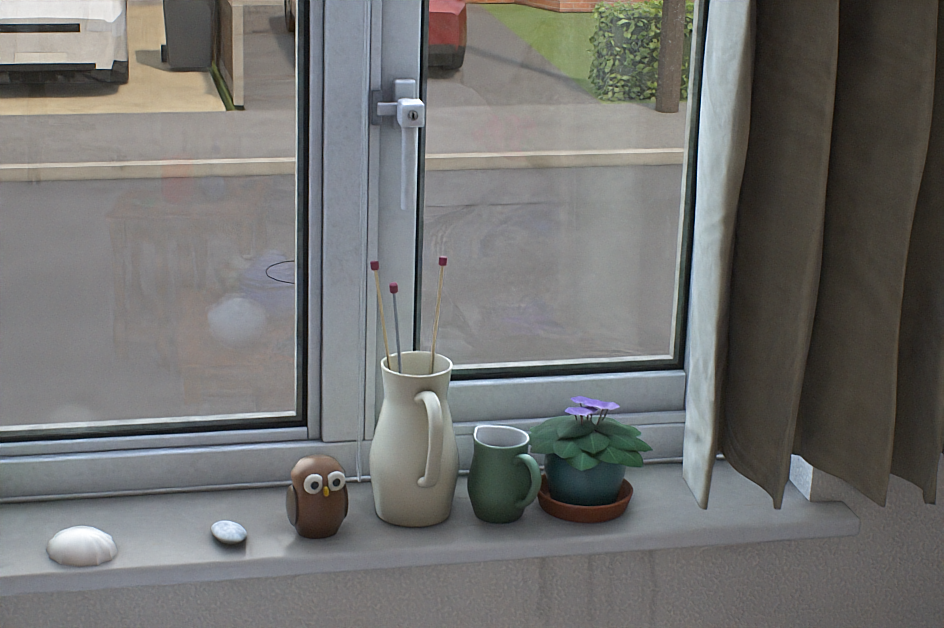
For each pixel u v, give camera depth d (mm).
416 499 2245
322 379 2340
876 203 2112
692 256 2419
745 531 2300
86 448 2312
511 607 2334
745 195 2161
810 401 2273
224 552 2190
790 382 2131
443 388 2230
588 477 2275
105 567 2145
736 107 2007
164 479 2333
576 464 2244
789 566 2401
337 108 2228
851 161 2129
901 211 2078
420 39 2253
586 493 2285
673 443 2468
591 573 2343
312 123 2240
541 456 2434
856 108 2109
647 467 2456
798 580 2411
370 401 2360
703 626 2403
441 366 2269
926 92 2027
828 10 1997
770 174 2112
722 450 2318
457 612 2320
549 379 2422
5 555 2165
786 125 2071
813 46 2021
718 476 2436
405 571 2287
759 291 2161
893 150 2074
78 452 2314
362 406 2224
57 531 2227
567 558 2329
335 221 2273
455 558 2227
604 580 2350
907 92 2044
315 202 2272
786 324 2123
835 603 2434
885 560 2429
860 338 2177
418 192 2314
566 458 2257
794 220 2085
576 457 2253
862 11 2089
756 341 2184
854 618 2448
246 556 2182
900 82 2050
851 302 2176
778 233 2115
